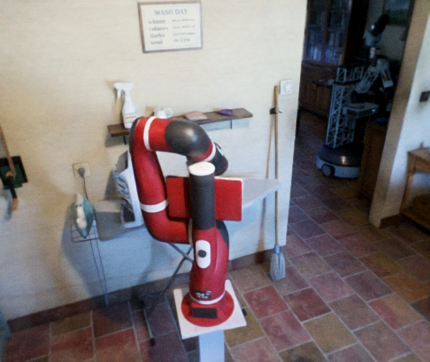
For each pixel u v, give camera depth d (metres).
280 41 2.155
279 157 2.535
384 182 3.140
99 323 2.419
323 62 5.847
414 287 2.658
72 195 2.109
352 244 3.114
